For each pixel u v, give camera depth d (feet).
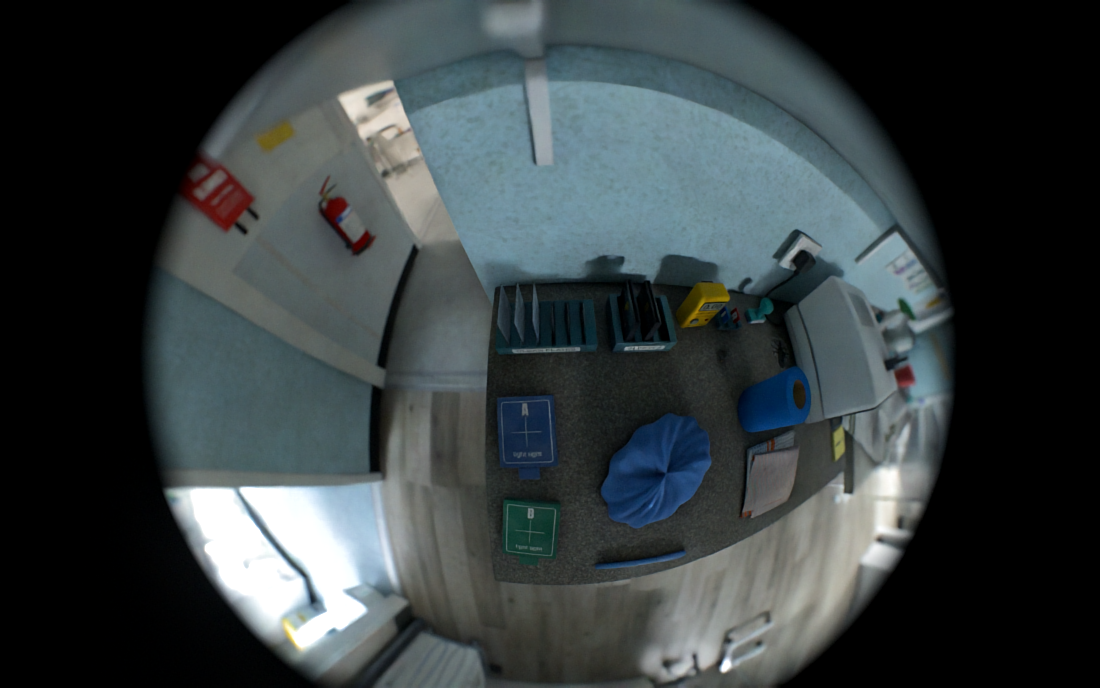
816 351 0.742
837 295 0.515
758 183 0.448
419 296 4.962
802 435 0.803
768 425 0.710
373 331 3.998
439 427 3.931
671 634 1.705
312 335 2.267
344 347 3.114
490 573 2.859
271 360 1.444
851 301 0.452
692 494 0.761
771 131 0.223
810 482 0.657
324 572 2.203
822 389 0.675
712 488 0.829
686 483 0.768
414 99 0.269
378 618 1.385
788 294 1.075
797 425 0.837
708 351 1.074
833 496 1.991
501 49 0.170
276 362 1.537
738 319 1.021
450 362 4.342
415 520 3.265
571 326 1.081
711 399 0.989
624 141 0.481
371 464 3.406
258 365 1.207
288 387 1.740
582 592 2.613
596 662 1.564
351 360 3.267
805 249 0.576
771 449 0.804
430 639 1.566
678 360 1.073
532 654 1.799
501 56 0.200
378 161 7.929
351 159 2.054
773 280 0.987
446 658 1.169
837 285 0.505
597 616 2.291
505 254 1.047
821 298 0.654
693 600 2.086
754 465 0.795
